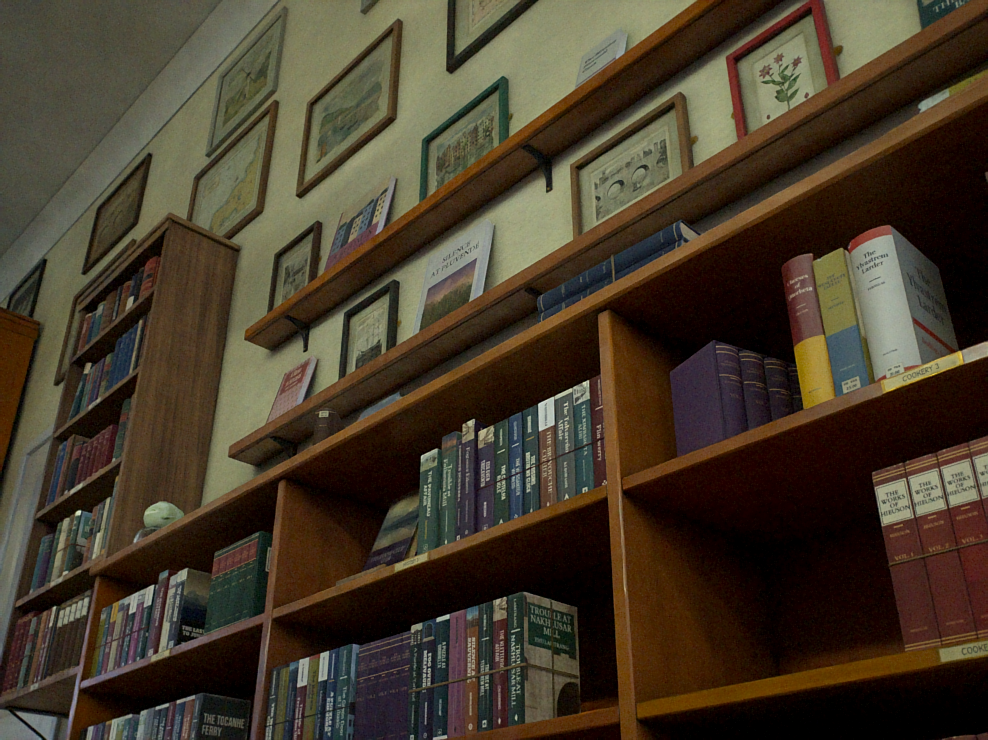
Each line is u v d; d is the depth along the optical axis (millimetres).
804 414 1143
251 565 2003
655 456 1395
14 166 5139
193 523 2213
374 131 2991
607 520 1402
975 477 996
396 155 2871
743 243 1310
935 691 1030
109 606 2472
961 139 1137
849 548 1407
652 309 1448
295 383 2786
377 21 3281
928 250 1320
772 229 1283
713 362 1310
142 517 2916
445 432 1806
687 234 1492
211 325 3320
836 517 1386
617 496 1310
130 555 2402
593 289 1569
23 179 5227
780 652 1433
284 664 1842
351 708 1614
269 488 2037
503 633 1403
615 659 1649
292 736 1701
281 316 2887
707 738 1258
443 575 1620
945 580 983
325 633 1927
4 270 5907
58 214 5432
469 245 2374
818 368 1165
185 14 4284
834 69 1733
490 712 1371
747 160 1730
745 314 1458
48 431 4428
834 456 1211
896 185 1207
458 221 2495
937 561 995
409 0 3151
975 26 1473
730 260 1343
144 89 4665
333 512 2040
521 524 1434
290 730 1708
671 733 1212
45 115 4818
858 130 1664
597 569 1588
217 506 2134
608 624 1684
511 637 1389
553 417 1489
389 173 2867
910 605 1001
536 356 1568
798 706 1101
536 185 2308
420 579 1638
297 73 3659
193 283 3328
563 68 2384
